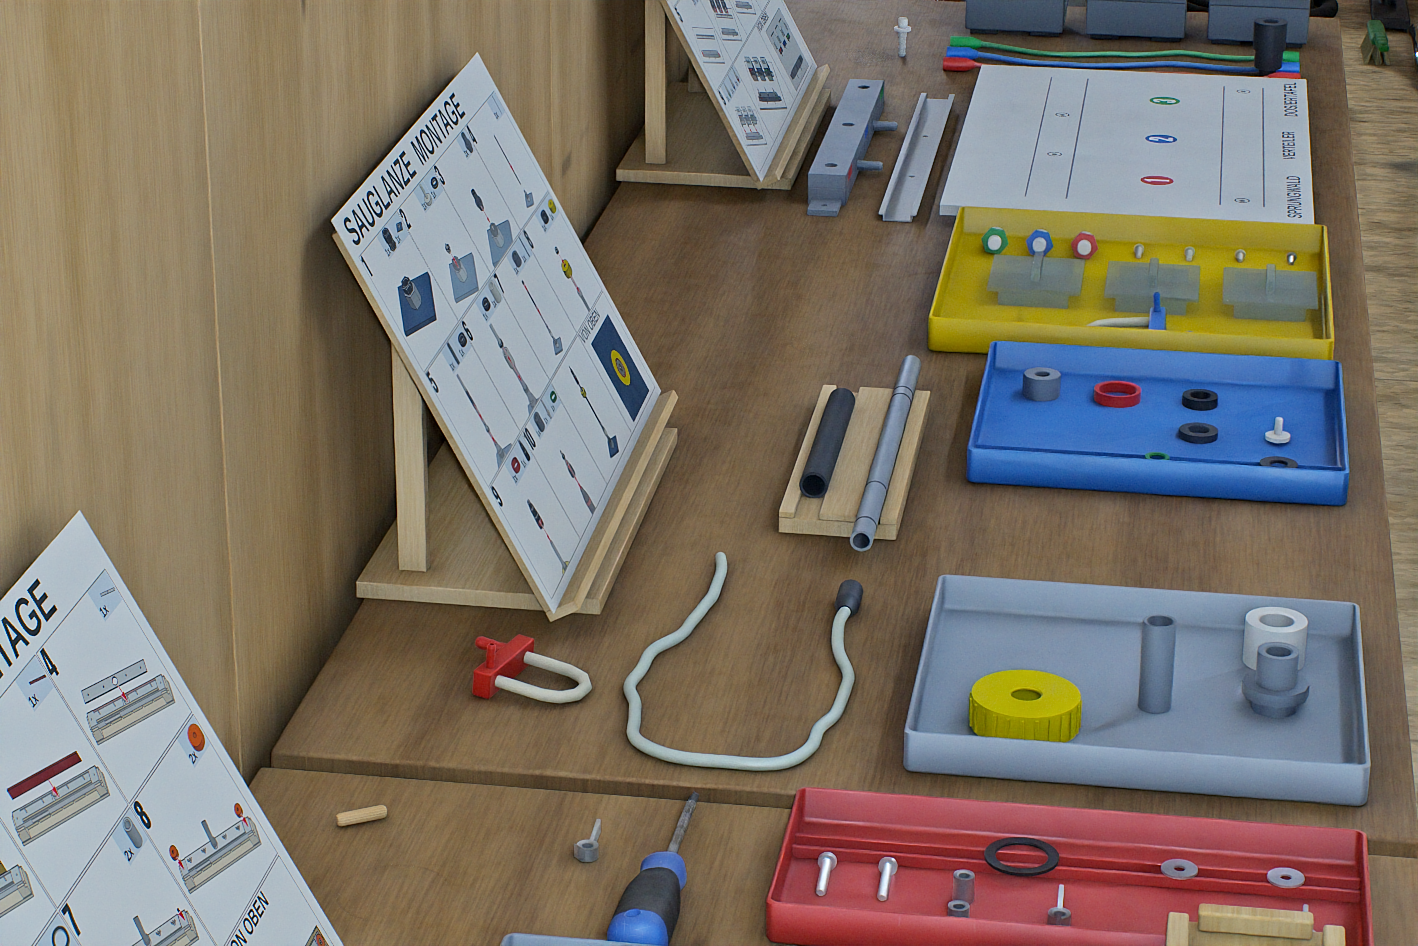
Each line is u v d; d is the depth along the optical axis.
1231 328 2.711
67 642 1.550
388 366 2.296
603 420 2.367
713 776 1.966
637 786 1.964
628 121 3.208
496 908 1.817
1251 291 2.751
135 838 1.536
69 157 1.615
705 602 2.184
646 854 1.875
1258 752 1.991
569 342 2.366
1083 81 3.363
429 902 1.822
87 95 1.635
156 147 1.750
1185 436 2.471
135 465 1.749
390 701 2.058
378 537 2.299
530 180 2.429
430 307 2.145
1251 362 2.581
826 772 1.972
